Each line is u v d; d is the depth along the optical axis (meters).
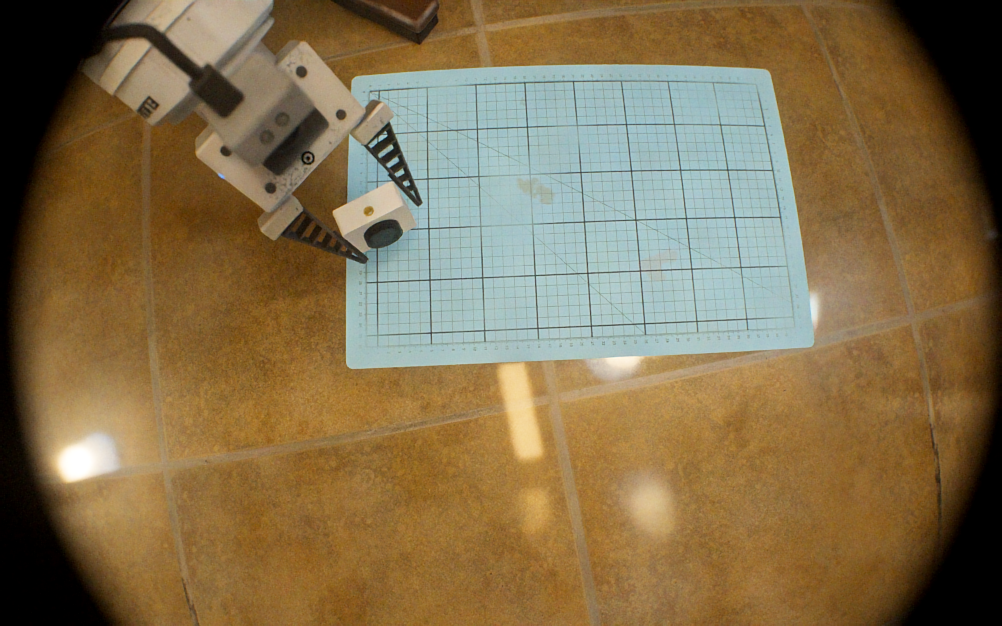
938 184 0.424
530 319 0.403
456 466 0.390
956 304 0.407
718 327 0.402
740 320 0.403
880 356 0.401
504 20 0.444
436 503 0.386
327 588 0.376
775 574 0.376
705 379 0.399
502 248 0.411
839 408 0.395
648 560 0.379
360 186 0.419
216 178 0.424
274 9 0.449
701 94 0.431
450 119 0.427
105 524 0.381
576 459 0.390
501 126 0.426
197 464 0.389
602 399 0.397
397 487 0.388
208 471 0.389
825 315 0.406
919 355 0.401
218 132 0.157
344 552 0.380
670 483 0.388
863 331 0.404
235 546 0.380
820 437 0.392
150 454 0.390
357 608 0.374
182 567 0.377
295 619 0.372
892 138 0.430
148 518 0.382
